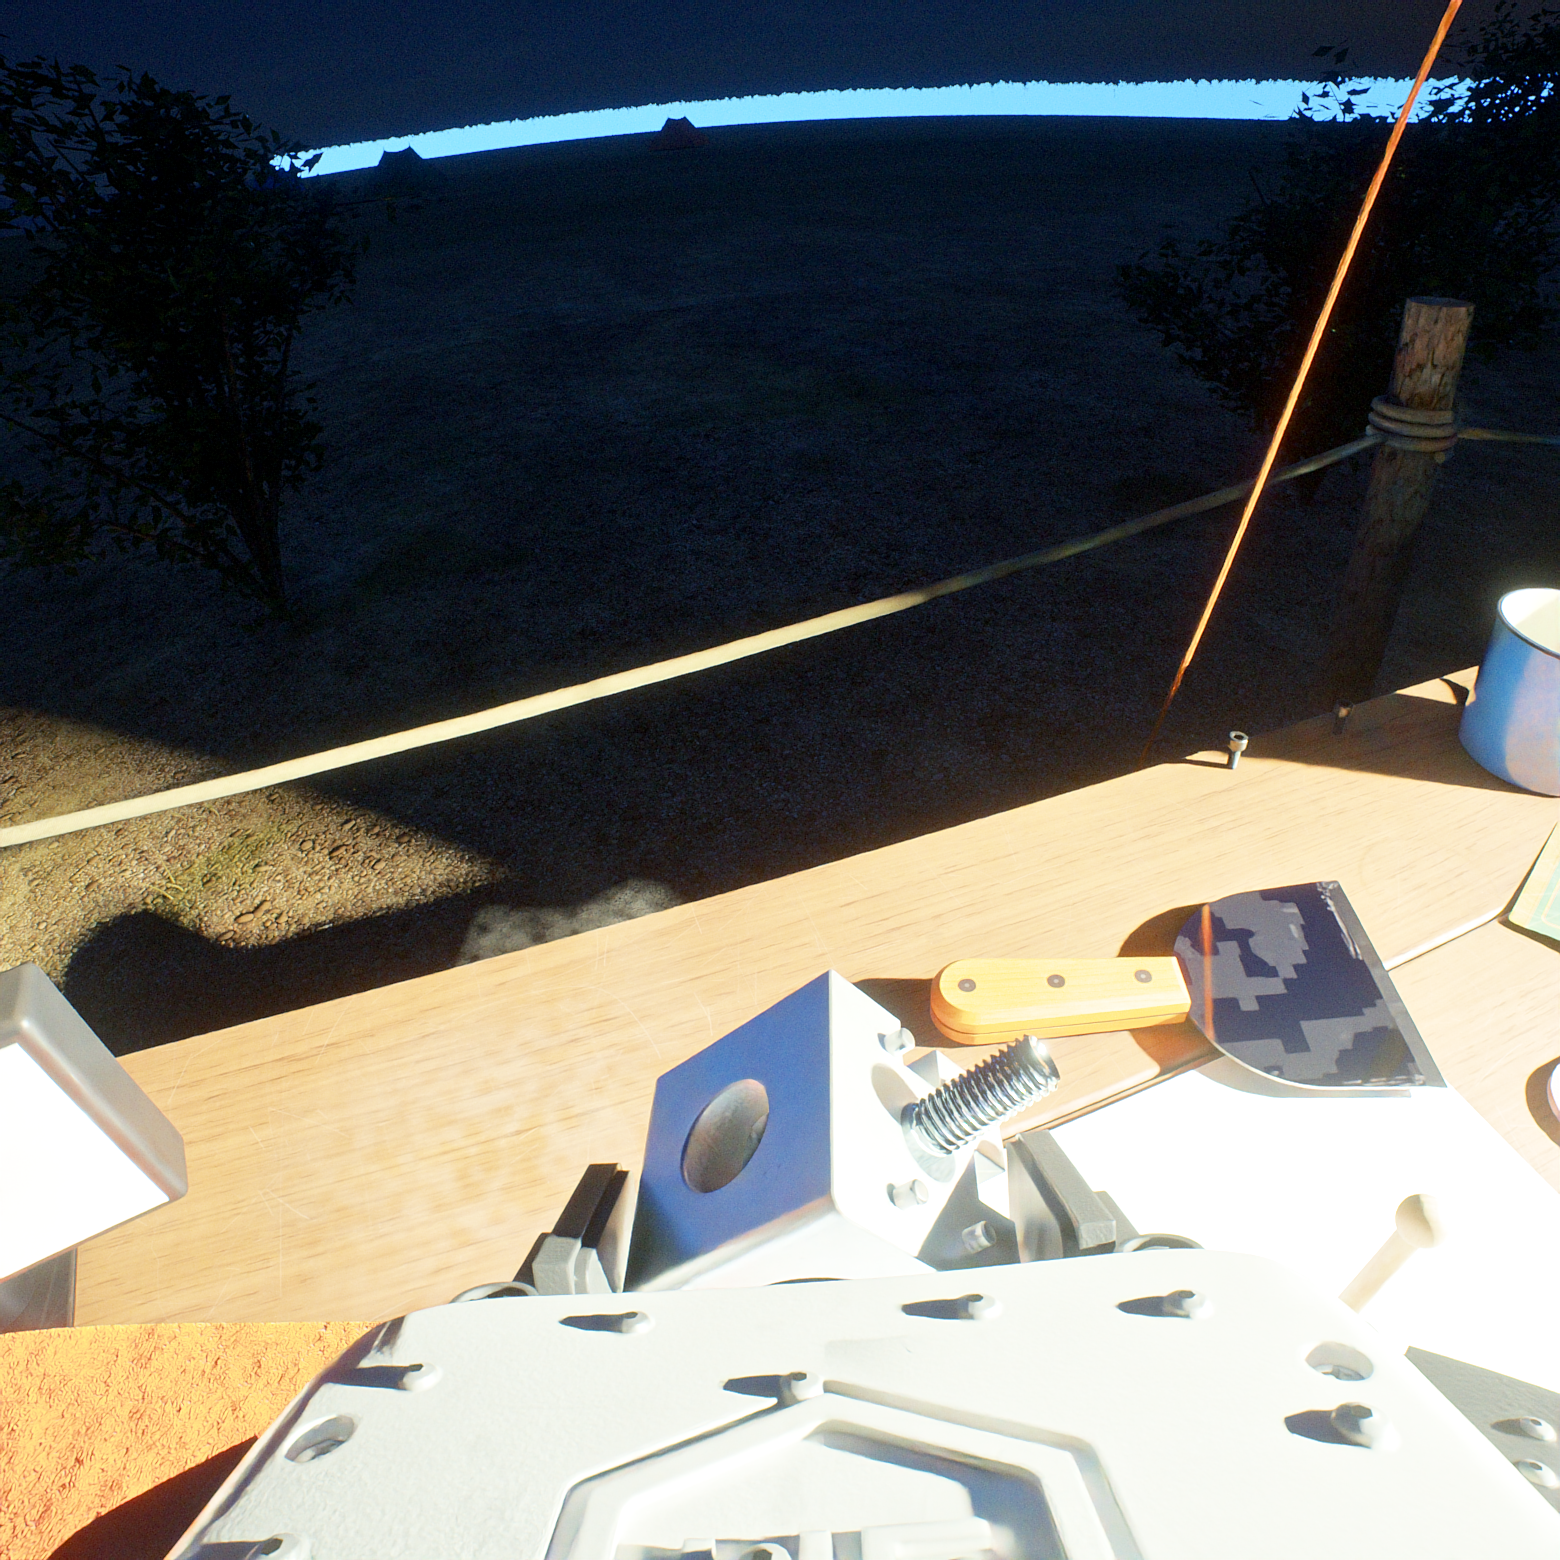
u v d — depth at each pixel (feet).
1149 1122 1.087
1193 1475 0.185
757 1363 0.244
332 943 4.887
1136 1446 0.196
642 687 6.749
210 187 6.362
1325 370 6.280
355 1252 1.008
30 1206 0.836
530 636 7.474
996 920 1.384
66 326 6.088
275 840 5.613
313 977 4.694
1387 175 5.980
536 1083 1.197
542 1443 0.212
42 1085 0.783
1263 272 20.370
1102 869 1.453
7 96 5.568
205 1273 0.984
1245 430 10.758
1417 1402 0.204
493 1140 1.130
